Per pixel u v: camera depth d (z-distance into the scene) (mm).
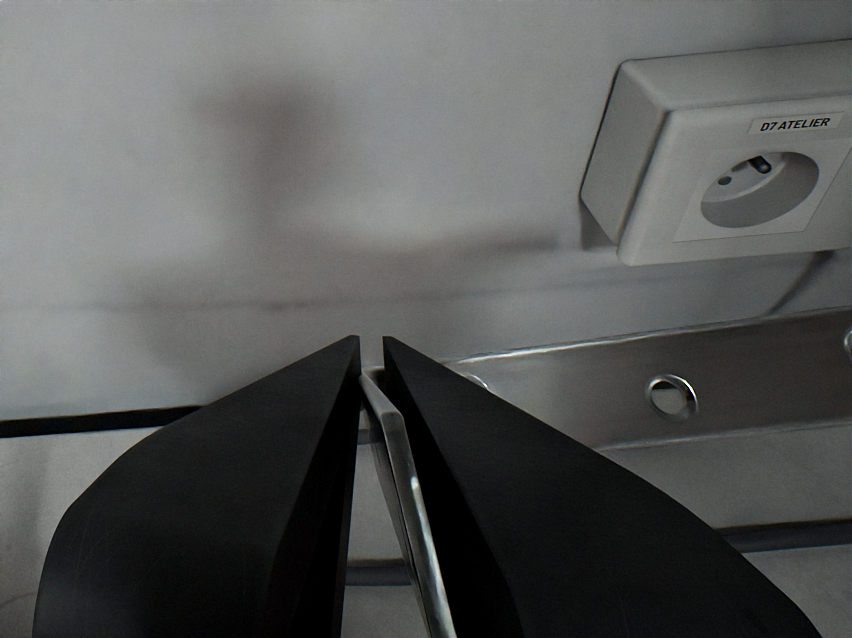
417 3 271
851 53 271
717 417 134
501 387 144
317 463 82
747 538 309
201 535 63
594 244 347
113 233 339
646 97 270
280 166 316
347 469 106
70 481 366
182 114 299
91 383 407
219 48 281
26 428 433
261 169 317
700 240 286
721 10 274
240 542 62
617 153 292
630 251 291
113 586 61
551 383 142
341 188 324
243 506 68
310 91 293
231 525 65
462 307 373
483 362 146
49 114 298
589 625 52
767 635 50
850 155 262
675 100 262
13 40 278
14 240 341
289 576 66
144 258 349
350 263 353
